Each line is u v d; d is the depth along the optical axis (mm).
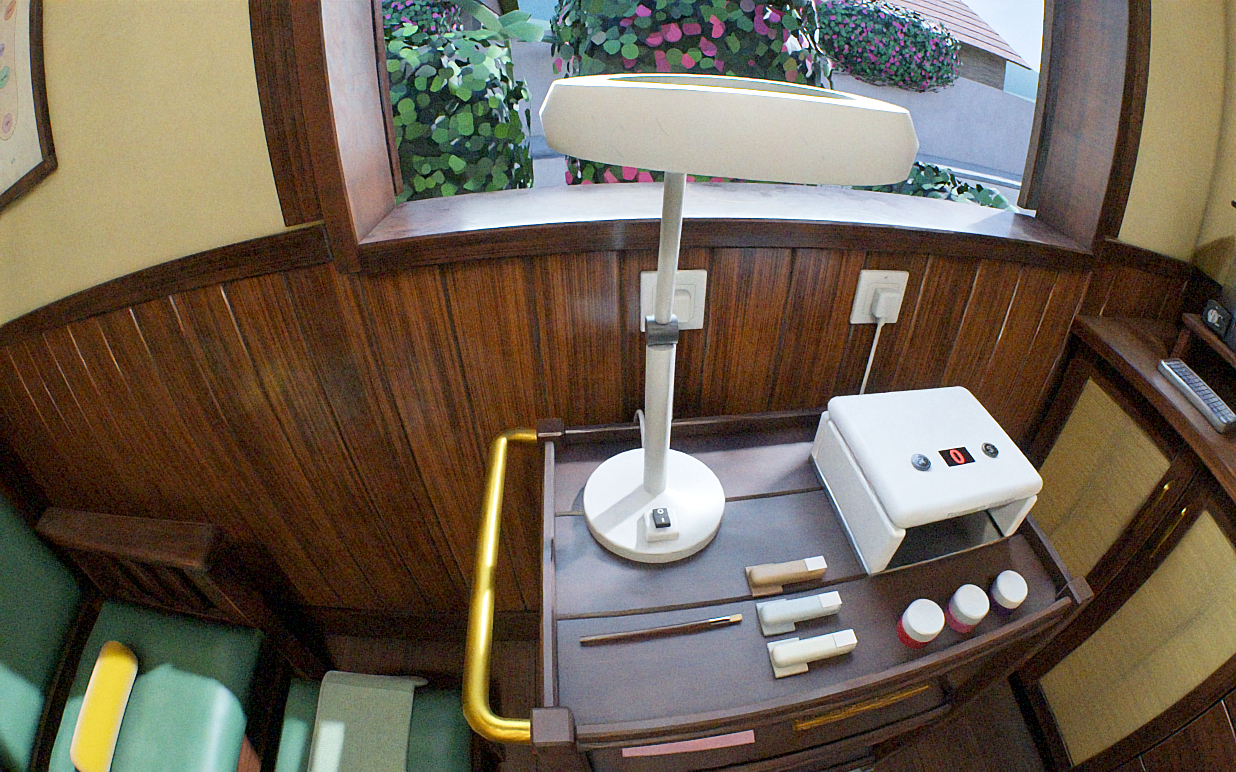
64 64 286
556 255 597
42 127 313
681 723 324
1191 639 375
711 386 736
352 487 799
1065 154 629
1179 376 505
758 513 518
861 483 451
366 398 693
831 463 516
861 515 451
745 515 517
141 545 590
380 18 554
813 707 339
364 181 561
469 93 1486
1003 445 440
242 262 535
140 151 417
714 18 1320
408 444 754
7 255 411
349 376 668
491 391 707
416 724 636
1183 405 472
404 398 699
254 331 604
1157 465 532
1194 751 258
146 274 511
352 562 930
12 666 328
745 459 586
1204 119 424
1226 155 435
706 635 407
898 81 7257
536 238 564
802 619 406
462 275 599
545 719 321
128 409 649
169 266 514
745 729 339
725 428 619
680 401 747
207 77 392
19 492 753
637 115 129
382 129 606
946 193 1552
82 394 612
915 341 720
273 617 806
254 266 542
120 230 471
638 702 359
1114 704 518
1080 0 434
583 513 528
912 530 469
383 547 903
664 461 481
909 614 375
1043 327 726
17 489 746
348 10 439
